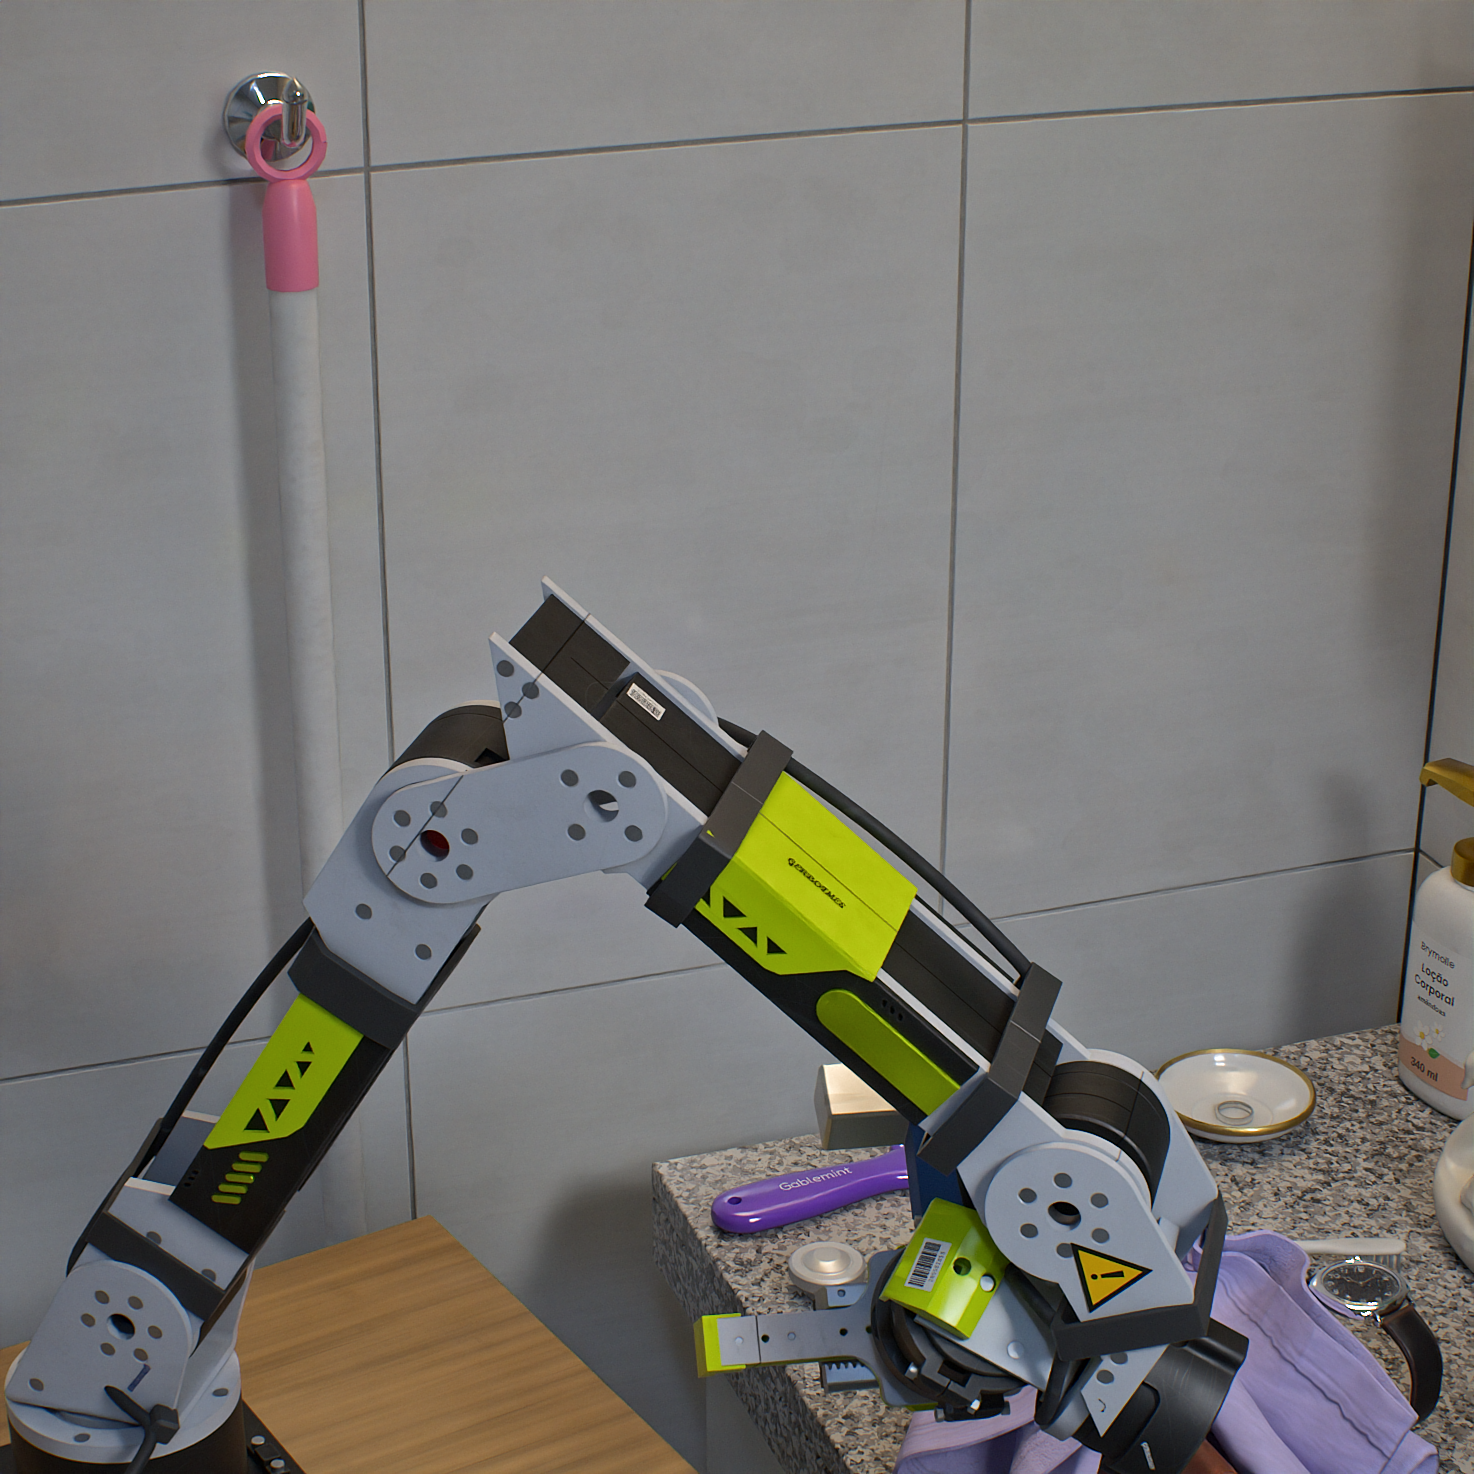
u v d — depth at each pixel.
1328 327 1.651
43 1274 1.615
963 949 1.094
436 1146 1.665
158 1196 1.164
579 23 1.450
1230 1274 1.420
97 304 1.426
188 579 1.493
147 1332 1.186
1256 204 1.608
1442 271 1.662
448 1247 1.482
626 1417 1.359
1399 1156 1.594
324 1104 1.122
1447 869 1.614
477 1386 1.379
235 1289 1.225
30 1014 1.555
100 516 1.466
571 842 1.049
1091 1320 1.066
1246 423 1.658
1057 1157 1.048
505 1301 1.441
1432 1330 1.450
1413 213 1.641
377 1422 1.354
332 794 1.512
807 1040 1.718
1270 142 1.596
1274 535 1.691
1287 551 1.698
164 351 1.445
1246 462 1.667
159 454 1.464
